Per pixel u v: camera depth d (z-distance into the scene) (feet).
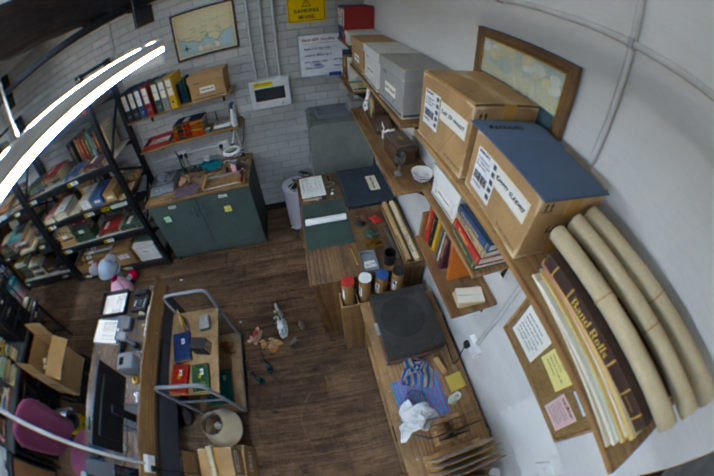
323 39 7.769
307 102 9.272
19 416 2.122
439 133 2.904
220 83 7.167
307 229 7.251
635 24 1.024
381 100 4.839
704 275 0.975
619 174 1.717
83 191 7.844
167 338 6.104
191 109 8.172
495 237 2.212
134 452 3.623
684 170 1.081
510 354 3.714
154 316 5.640
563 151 2.002
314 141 8.629
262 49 7.536
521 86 2.561
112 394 3.726
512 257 2.065
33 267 7.815
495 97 2.320
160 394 5.028
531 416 3.169
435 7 3.749
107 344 5.230
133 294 6.337
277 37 7.389
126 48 5.782
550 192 1.606
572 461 2.208
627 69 1.292
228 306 8.978
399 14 5.121
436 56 4.247
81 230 7.786
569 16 1.595
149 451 3.618
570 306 1.525
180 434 5.929
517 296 3.466
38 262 7.973
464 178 2.745
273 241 10.959
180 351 5.550
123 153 8.229
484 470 3.806
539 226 1.830
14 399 2.985
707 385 0.677
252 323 8.602
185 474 4.678
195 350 5.513
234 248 10.708
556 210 1.742
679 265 1.215
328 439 6.327
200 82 6.929
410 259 6.461
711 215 0.894
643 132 1.378
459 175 2.719
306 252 6.760
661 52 0.949
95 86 1.383
